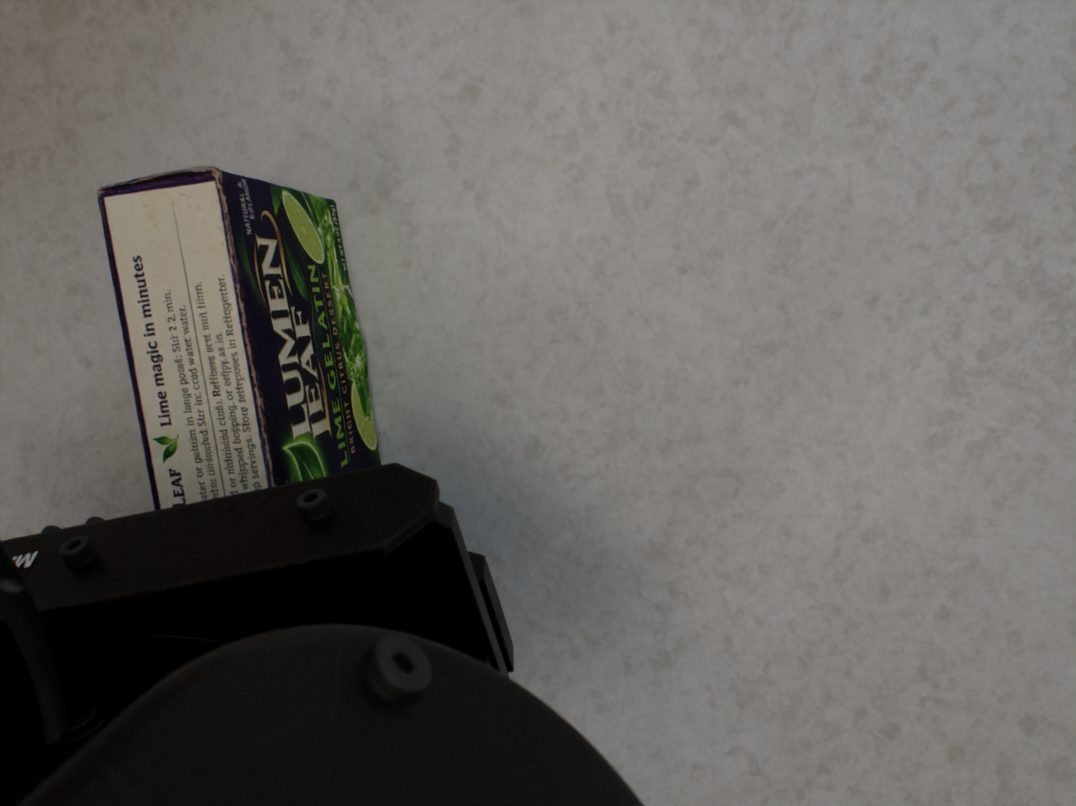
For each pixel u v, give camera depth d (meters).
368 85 0.247
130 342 0.188
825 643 0.255
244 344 0.185
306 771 0.068
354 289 0.255
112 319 0.264
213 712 0.066
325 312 0.229
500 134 0.245
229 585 0.132
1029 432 0.242
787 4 0.233
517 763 0.082
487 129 0.245
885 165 0.236
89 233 0.261
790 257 0.242
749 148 0.239
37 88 0.256
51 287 0.264
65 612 0.133
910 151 0.235
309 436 0.208
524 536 0.260
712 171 0.241
